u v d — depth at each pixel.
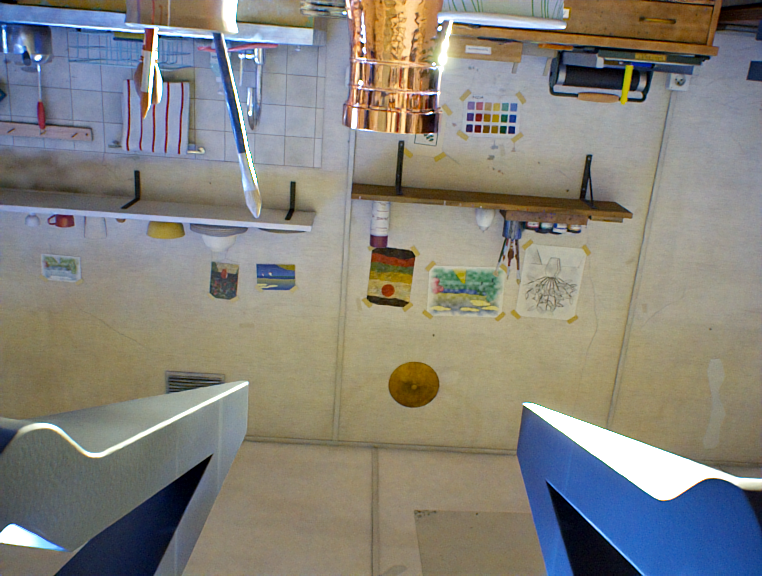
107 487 0.084
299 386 3.001
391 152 2.697
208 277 2.837
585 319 2.938
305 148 2.676
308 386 3.002
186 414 0.107
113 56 2.553
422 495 2.792
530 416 0.131
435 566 2.409
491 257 2.841
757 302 2.934
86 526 0.080
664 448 3.145
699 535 0.073
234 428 0.130
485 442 3.112
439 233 2.804
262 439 3.065
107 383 2.973
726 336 2.979
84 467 0.079
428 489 2.832
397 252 2.823
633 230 2.821
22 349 2.914
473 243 2.821
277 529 2.533
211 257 2.810
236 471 2.848
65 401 2.995
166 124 2.572
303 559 2.398
